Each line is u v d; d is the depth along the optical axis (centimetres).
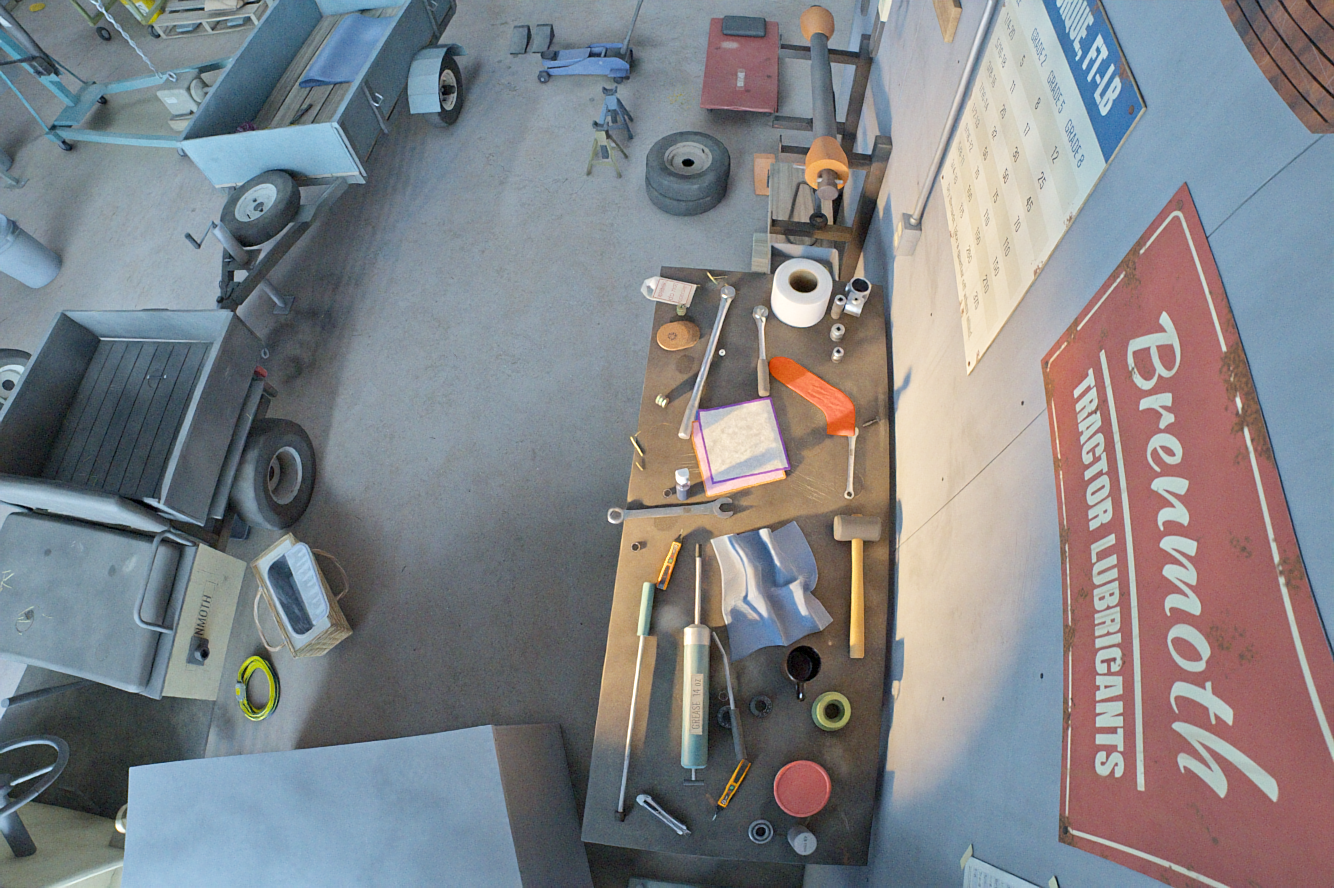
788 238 259.3
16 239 309.2
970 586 103.1
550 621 240.3
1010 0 87.3
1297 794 35.3
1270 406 40.2
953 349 122.8
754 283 183.3
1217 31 46.5
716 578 153.1
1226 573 43.1
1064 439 75.0
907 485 149.4
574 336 285.7
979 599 98.4
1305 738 35.1
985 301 104.7
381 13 337.8
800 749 137.1
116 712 203.8
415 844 137.8
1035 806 67.5
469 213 318.0
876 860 126.1
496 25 385.7
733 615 149.0
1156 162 54.5
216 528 232.9
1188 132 49.6
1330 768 33.8
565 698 229.3
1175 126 51.4
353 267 310.8
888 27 180.2
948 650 109.1
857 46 237.5
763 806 132.9
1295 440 37.9
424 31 312.0
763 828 131.0
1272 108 41.2
